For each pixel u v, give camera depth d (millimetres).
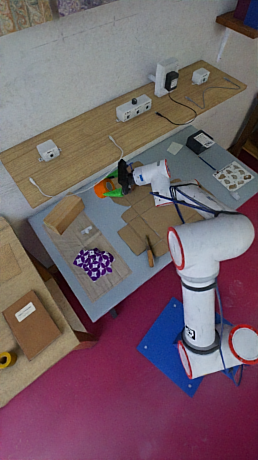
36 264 1391
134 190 1298
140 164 1392
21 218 1186
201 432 1392
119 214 1226
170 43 975
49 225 1119
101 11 716
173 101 994
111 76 915
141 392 1493
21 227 1238
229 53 1274
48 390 1497
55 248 1133
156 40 921
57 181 781
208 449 1351
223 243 545
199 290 596
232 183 1325
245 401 1466
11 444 1360
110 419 1424
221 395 1483
